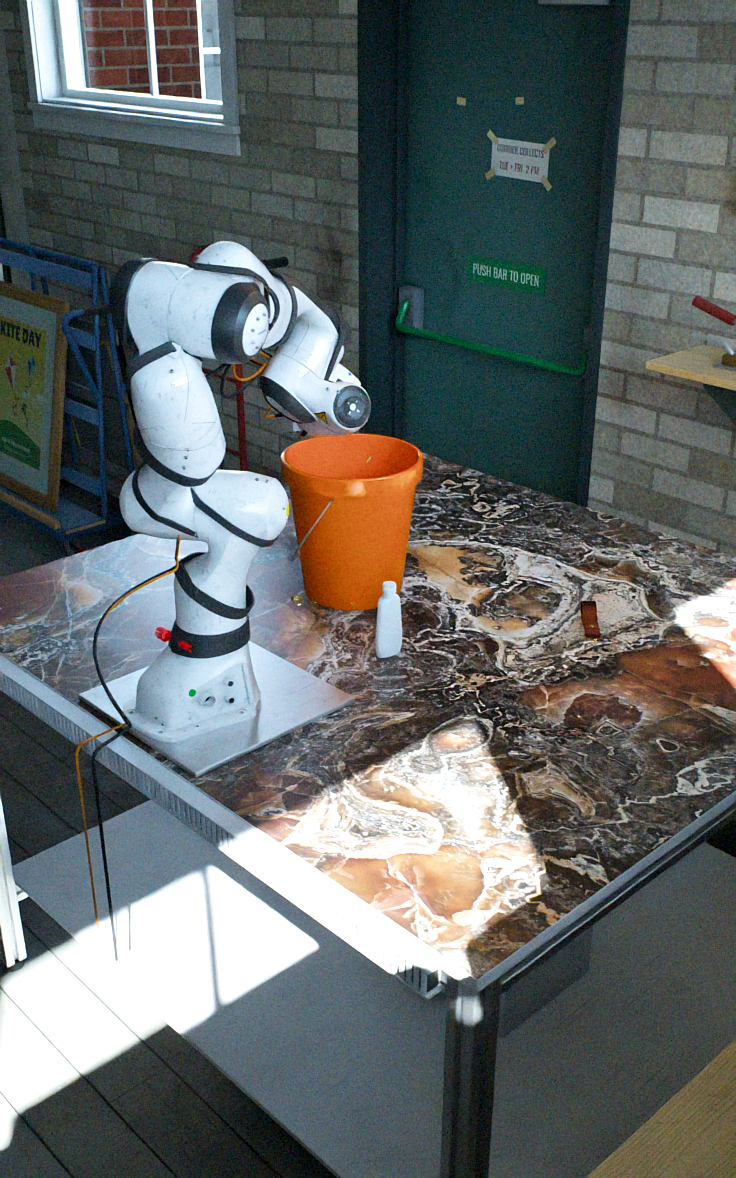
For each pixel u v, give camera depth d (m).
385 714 1.989
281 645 2.199
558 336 3.560
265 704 1.998
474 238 3.677
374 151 3.698
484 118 3.513
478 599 2.369
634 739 1.925
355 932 1.564
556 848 1.678
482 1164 1.647
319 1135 2.059
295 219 4.009
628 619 2.296
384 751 1.891
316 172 3.869
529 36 3.319
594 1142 2.048
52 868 2.685
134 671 2.112
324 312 1.939
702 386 3.086
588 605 2.281
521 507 2.797
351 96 3.659
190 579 1.878
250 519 1.815
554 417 3.664
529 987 2.257
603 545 2.605
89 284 4.314
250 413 4.517
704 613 2.319
